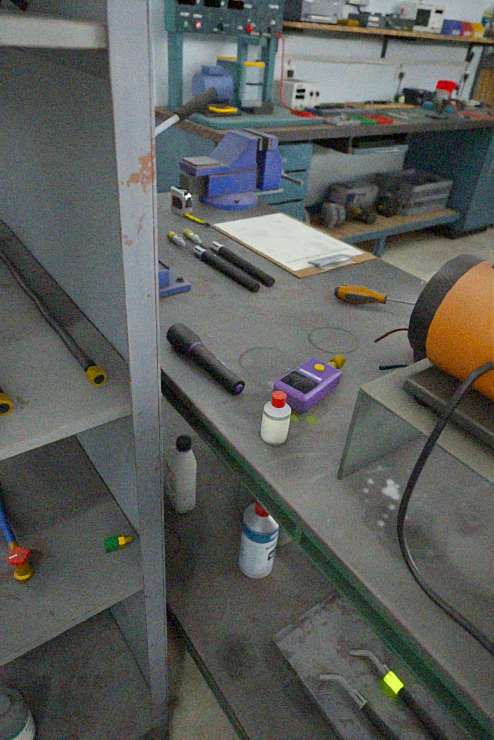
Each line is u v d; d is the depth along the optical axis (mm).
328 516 533
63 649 1132
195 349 730
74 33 350
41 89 591
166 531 1314
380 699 1020
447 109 3231
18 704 916
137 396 544
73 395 555
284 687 1029
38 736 996
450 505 558
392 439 602
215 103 2348
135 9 360
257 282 946
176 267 1017
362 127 2610
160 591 768
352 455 561
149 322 505
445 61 3676
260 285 978
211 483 1459
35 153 680
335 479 577
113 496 865
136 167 418
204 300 910
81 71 487
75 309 709
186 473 1282
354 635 1123
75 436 981
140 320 497
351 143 2765
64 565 750
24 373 580
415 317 462
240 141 1310
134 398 543
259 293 949
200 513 1369
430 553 504
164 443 1579
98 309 648
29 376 576
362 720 987
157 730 1026
